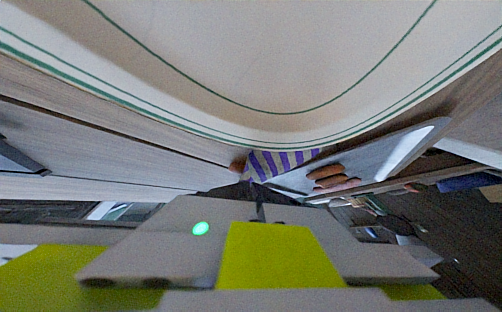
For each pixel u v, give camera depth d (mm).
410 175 610
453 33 51
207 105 69
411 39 57
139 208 2865
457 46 54
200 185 238
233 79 67
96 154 116
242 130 85
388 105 80
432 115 127
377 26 55
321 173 213
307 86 76
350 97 81
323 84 76
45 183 154
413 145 162
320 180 288
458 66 61
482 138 424
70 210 496
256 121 86
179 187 233
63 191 183
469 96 109
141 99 57
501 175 486
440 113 126
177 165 155
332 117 90
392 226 621
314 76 71
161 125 95
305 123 94
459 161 536
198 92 65
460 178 586
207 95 68
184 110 65
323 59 64
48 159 114
